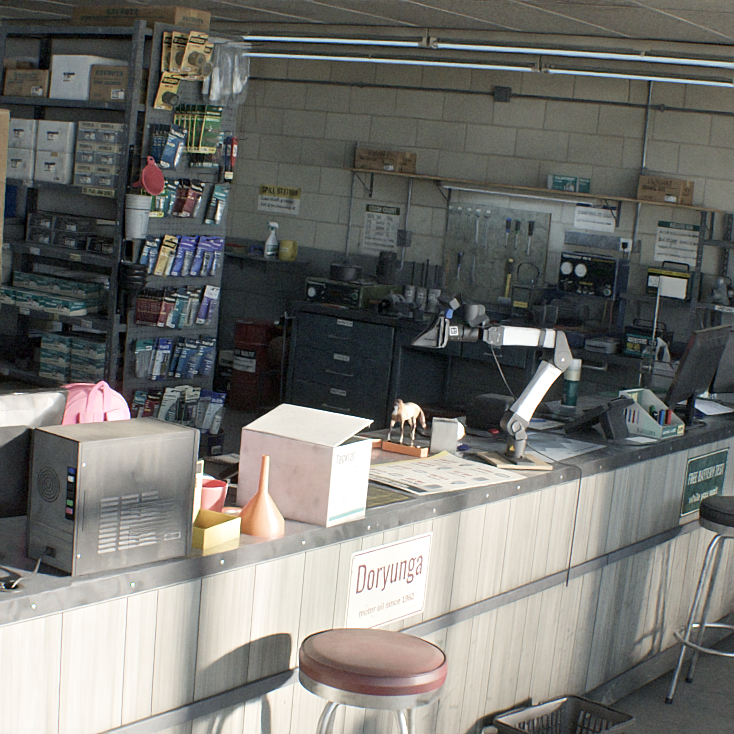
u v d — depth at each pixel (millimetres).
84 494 3148
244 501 3967
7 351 7369
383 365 10113
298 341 10507
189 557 3437
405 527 4172
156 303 6527
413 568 4239
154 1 7556
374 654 3508
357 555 3991
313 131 11241
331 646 3541
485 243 10411
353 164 11050
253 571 3628
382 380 10124
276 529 3709
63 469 3165
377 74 10886
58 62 6639
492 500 4562
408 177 10787
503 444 5249
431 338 4778
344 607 3982
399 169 10532
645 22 6258
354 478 3945
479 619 4618
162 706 3416
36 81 6725
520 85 10225
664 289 7049
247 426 3962
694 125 9516
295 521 3881
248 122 11590
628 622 5613
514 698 4915
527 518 4773
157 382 6784
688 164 9558
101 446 3167
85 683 3187
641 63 8328
